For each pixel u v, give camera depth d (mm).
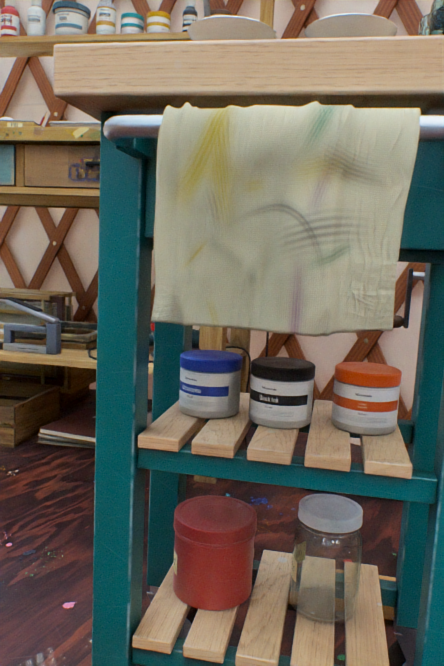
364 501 1454
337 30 487
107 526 619
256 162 430
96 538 623
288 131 421
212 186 438
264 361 670
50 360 1565
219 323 451
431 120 412
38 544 1168
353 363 685
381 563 1159
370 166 416
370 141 414
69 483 1477
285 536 1252
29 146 1495
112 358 593
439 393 718
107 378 597
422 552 748
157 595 709
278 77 475
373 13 1719
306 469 578
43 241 2491
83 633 906
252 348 2110
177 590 705
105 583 628
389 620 976
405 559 753
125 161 564
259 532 1264
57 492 1420
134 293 579
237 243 441
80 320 2424
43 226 2452
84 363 1547
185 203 446
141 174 564
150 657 641
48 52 1947
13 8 1885
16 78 2400
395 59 456
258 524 1302
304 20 1848
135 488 617
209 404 667
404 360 1785
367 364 682
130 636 637
